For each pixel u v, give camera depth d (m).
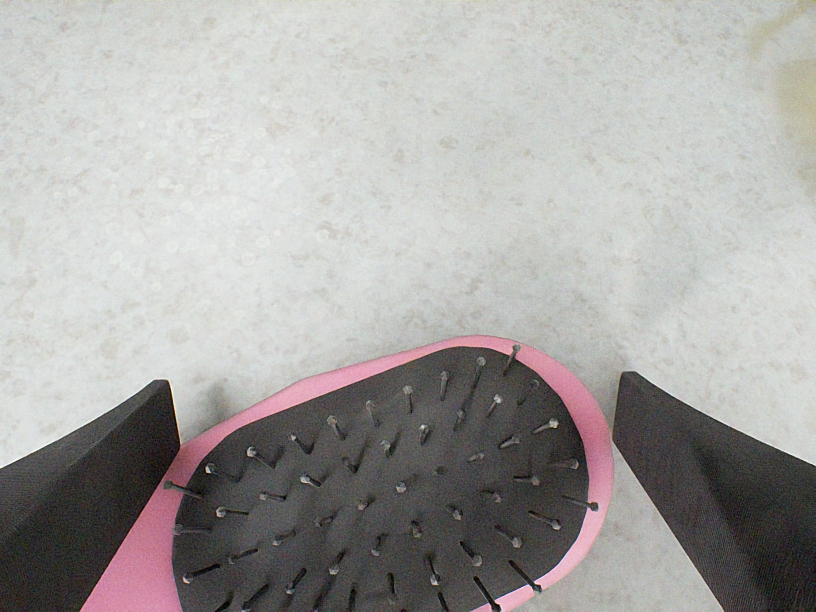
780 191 0.164
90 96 0.165
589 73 0.175
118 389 0.137
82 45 0.171
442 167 0.162
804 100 0.175
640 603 0.126
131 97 0.166
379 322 0.145
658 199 0.161
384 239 0.153
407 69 0.173
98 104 0.164
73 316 0.143
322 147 0.162
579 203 0.160
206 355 0.141
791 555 0.066
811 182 0.165
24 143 0.159
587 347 0.145
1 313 0.142
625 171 0.164
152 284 0.146
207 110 0.165
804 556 0.064
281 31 0.176
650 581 0.127
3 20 0.173
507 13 0.182
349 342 0.143
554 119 0.169
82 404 0.135
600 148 0.166
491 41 0.178
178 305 0.145
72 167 0.157
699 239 0.157
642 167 0.165
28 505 0.071
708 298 0.151
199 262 0.149
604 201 0.160
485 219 0.157
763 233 0.159
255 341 0.142
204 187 0.157
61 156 0.158
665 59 0.179
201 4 0.179
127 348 0.140
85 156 0.158
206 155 0.160
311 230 0.153
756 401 0.142
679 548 0.130
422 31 0.178
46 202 0.153
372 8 0.181
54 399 0.135
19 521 0.069
